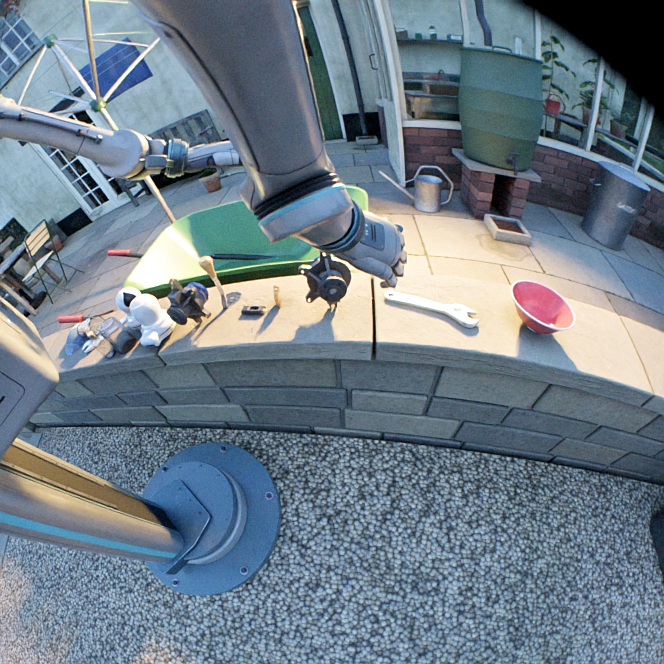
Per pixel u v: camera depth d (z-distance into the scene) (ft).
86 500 1.790
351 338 1.722
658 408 0.789
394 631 2.350
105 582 3.628
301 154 0.331
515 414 1.836
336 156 6.395
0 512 1.215
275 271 2.309
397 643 2.303
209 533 2.810
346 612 2.568
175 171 0.946
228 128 0.283
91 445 4.539
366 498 2.830
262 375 2.488
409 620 2.331
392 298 1.669
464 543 2.340
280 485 3.199
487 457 2.458
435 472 2.638
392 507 2.709
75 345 2.911
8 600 4.308
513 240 3.155
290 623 2.718
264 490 3.081
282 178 0.395
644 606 1.193
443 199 4.145
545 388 1.454
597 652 1.371
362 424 2.831
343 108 5.408
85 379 3.181
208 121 6.738
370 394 2.316
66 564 3.982
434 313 1.558
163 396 3.321
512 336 1.309
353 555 2.712
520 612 1.916
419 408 2.267
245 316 2.111
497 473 2.375
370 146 6.184
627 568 1.434
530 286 1.155
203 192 8.105
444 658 2.088
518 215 3.039
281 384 2.553
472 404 1.956
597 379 1.013
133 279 3.075
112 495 2.227
